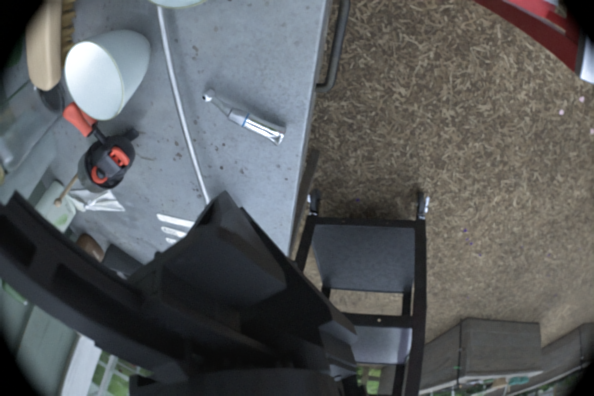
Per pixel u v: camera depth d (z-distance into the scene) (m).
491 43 0.804
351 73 1.067
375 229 1.393
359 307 2.502
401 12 0.836
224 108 0.255
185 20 0.209
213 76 0.249
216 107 0.275
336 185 1.516
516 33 0.730
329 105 1.195
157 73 0.254
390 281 1.711
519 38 0.738
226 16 0.203
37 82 0.217
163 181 0.378
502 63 0.843
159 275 0.065
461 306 2.193
